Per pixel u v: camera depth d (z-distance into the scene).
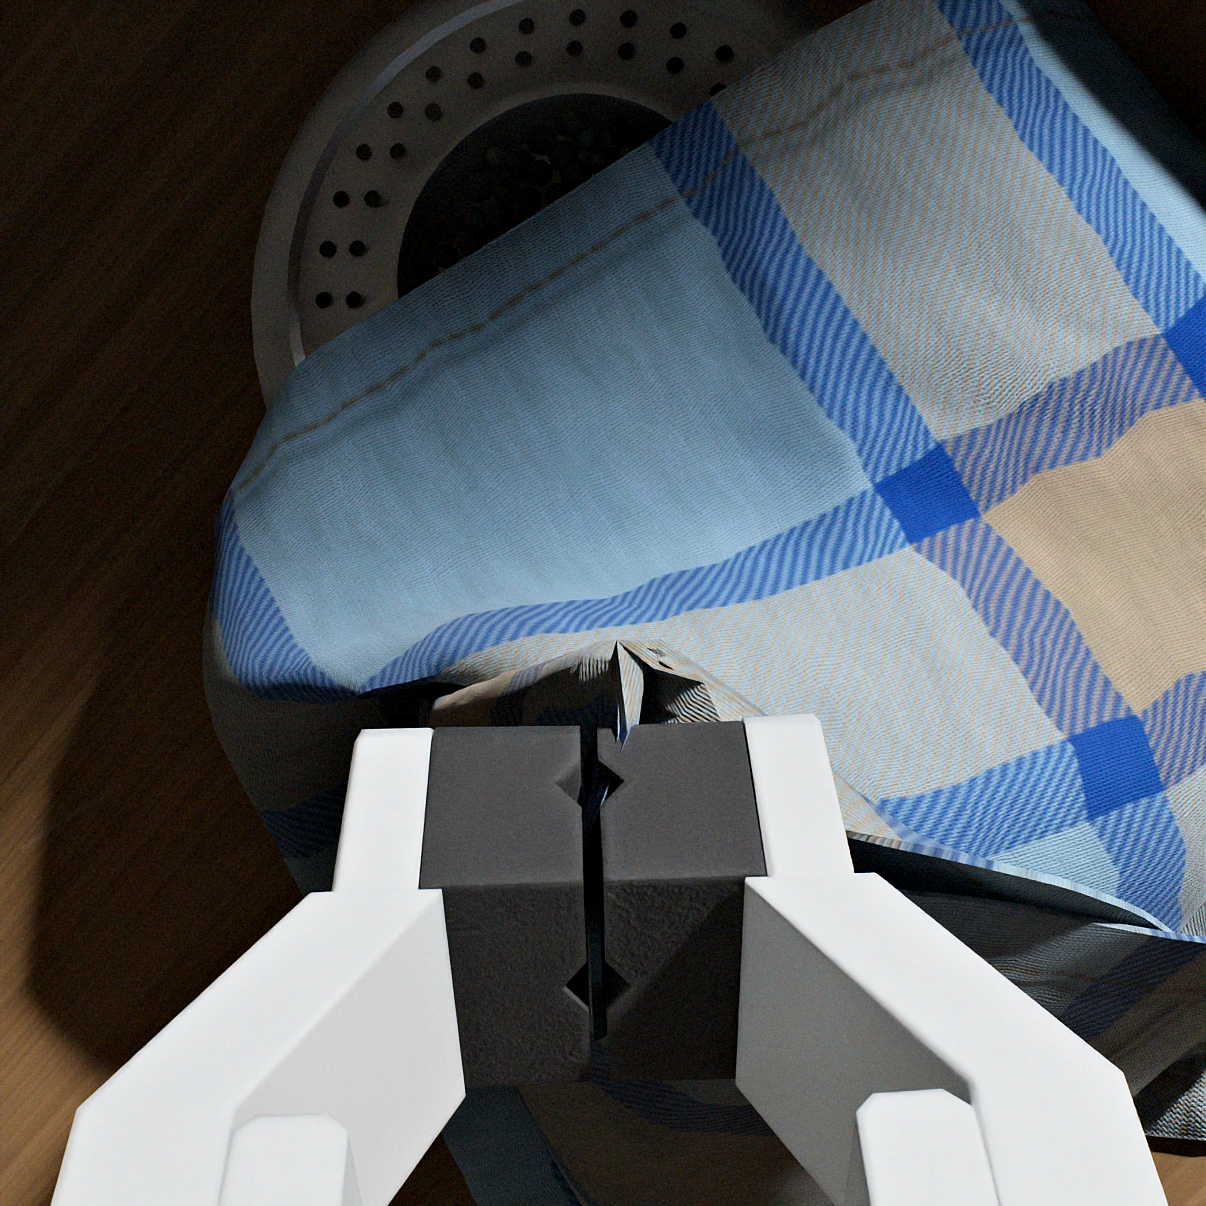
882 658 0.159
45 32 0.241
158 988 0.224
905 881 0.133
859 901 0.089
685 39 0.182
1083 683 0.158
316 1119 0.076
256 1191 0.072
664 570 0.173
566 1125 0.147
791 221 0.174
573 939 0.094
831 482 0.172
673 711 0.111
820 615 0.163
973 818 0.153
